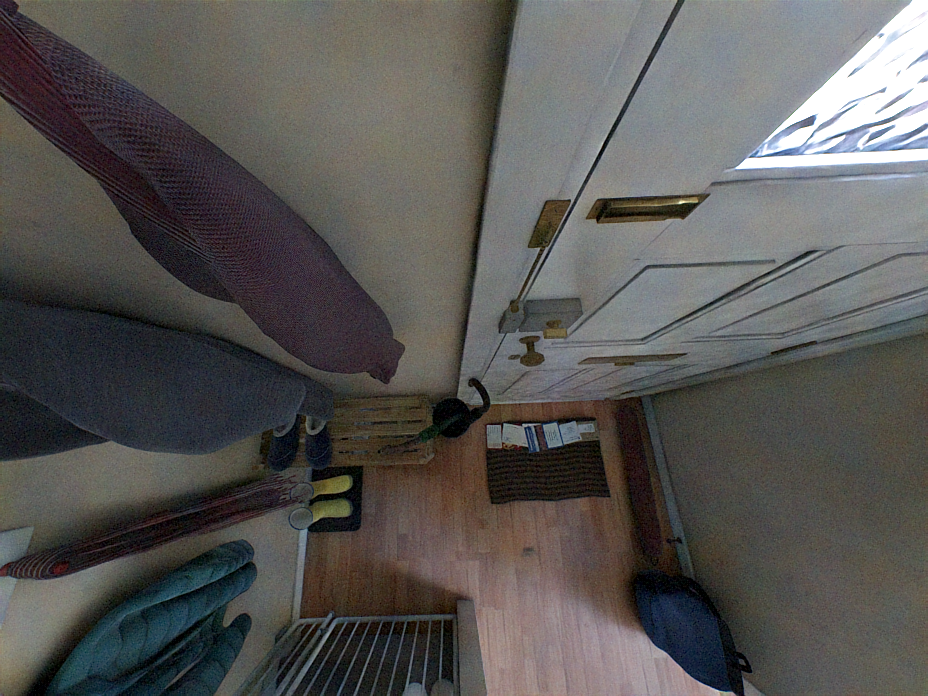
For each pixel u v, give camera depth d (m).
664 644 1.248
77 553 0.540
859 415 0.823
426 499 1.602
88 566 0.557
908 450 0.737
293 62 0.162
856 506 0.837
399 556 1.526
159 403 0.400
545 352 0.746
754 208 0.283
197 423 0.460
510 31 0.144
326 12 0.144
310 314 0.261
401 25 0.149
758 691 1.119
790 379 0.985
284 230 0.212
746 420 1.137
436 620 1.391
